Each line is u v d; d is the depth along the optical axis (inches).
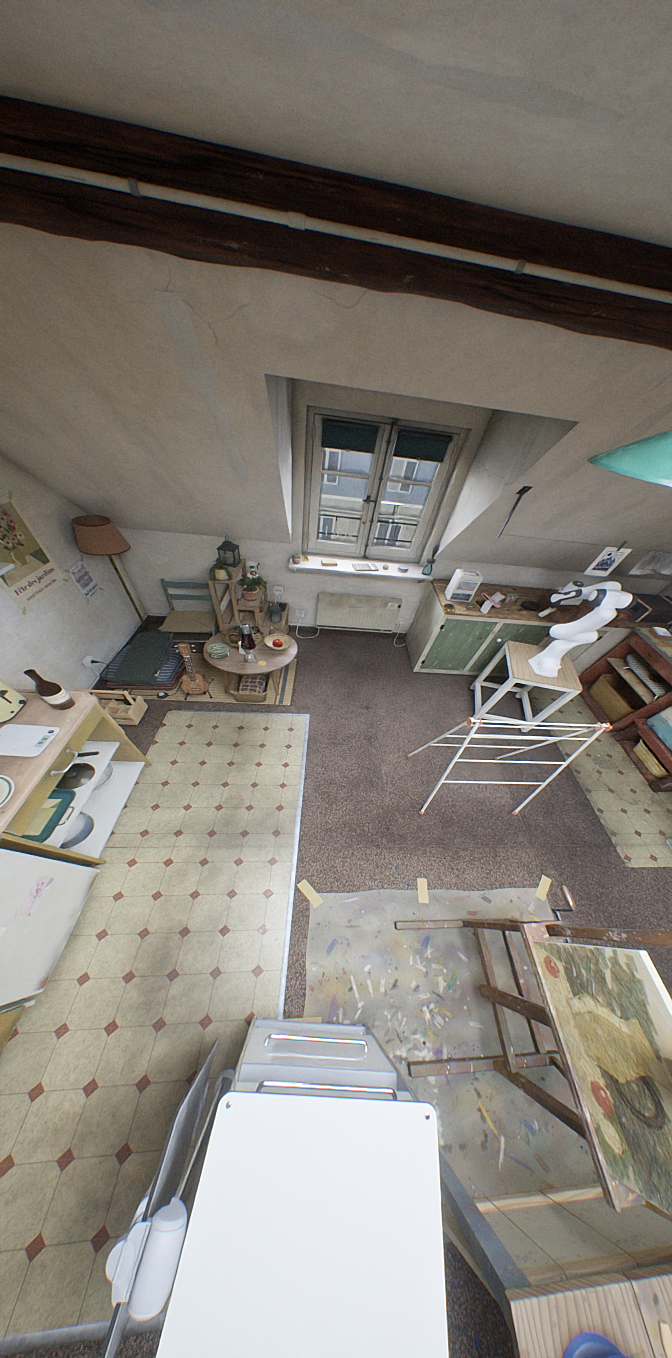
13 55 18.62
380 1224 25.40
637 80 14.38
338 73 16.42
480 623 101.27
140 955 57.66
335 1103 29.31
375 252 27.97
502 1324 38.51
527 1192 44.93
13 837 44.55
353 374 41.90
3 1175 41.55
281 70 16.78
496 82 15.47
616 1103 29.87
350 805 81.76
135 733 89.37
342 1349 22.02
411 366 40.38
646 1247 35.57
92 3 14.86
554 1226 39.51
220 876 67.61
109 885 64.37
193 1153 31.25
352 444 80.27
